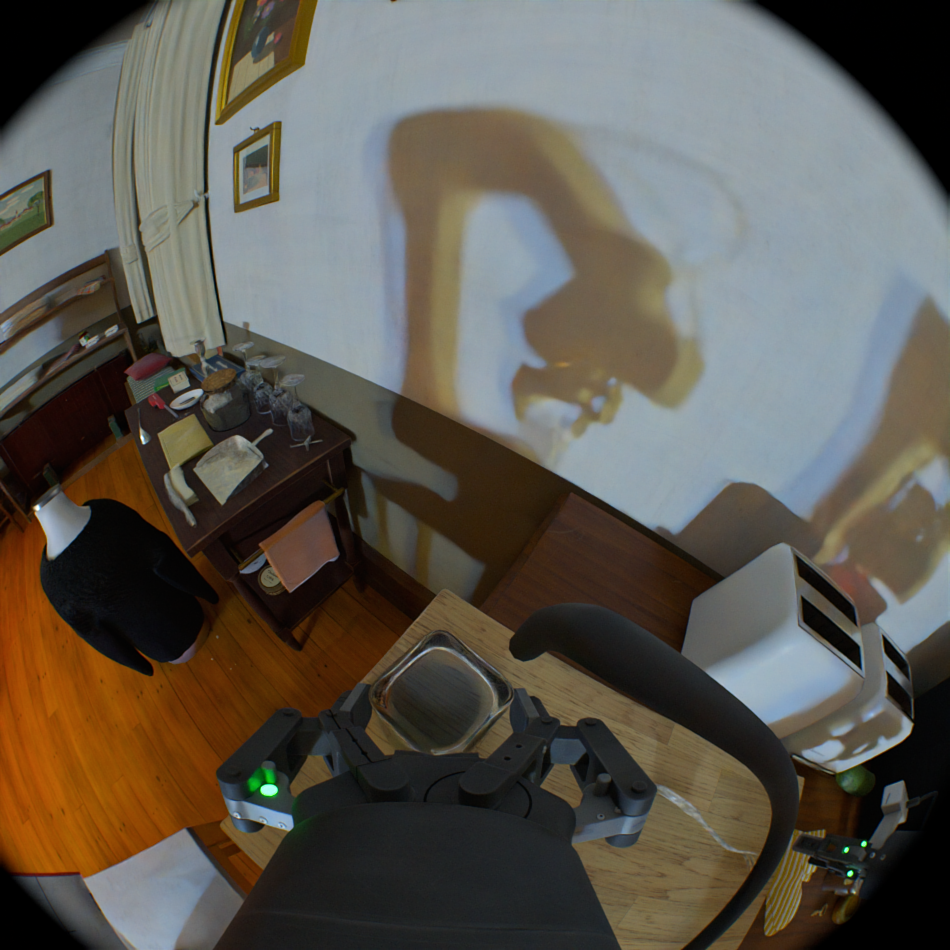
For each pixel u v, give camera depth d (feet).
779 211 0.393
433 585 3.245
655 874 0.355
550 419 1.460
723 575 1.259
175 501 1.727
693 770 0.575
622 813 0.194
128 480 5.020
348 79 0.703
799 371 0.651
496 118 0.696
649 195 0.654
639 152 0.559
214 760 2.401
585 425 1.366
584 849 0.456
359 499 3.155
